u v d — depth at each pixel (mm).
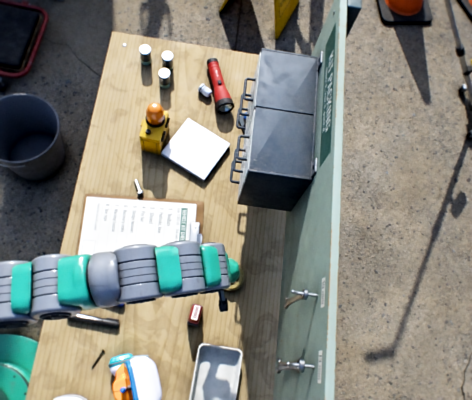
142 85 1457
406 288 2182
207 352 1220
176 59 1501
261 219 1360
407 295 2171
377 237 2247
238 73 1511
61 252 1264
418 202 2333
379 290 2163
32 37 2294
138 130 1406
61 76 2330
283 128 1040
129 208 1320
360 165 2363
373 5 2710
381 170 2367
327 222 847
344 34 958
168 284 780
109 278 760
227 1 2563
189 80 1482
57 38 2397
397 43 2640
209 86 1483
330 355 748
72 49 2386
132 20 2485
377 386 2024
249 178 1034
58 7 2458
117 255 779
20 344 1871
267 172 1001
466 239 2298
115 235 1291
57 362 1175
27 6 2335
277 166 1008
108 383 1173
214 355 1220
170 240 1304
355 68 2552
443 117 2515
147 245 786
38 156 1886
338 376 2019
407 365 2068
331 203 838
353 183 2325
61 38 2400
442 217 2322
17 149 2176
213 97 1472
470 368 2096
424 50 2647
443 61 2637
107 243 1281
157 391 1031
